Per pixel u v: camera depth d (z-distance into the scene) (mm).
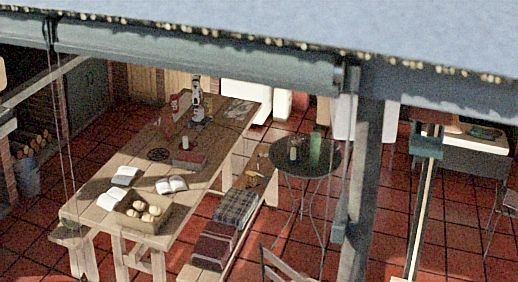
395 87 1851
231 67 1938
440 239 4324
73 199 3246
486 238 4334
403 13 1911
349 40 1726
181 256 4051
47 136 5358
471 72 1607
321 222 4505
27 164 4720
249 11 1926
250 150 5551
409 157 5538
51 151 5268
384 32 1777
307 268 3990
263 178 4187
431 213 4653
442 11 1934
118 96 6508
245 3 1989
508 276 3905
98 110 6057
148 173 3562
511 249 4199
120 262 3497
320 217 4568
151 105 6426
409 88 1834
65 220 3476
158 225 2971
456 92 1780
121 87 6441
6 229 4181
